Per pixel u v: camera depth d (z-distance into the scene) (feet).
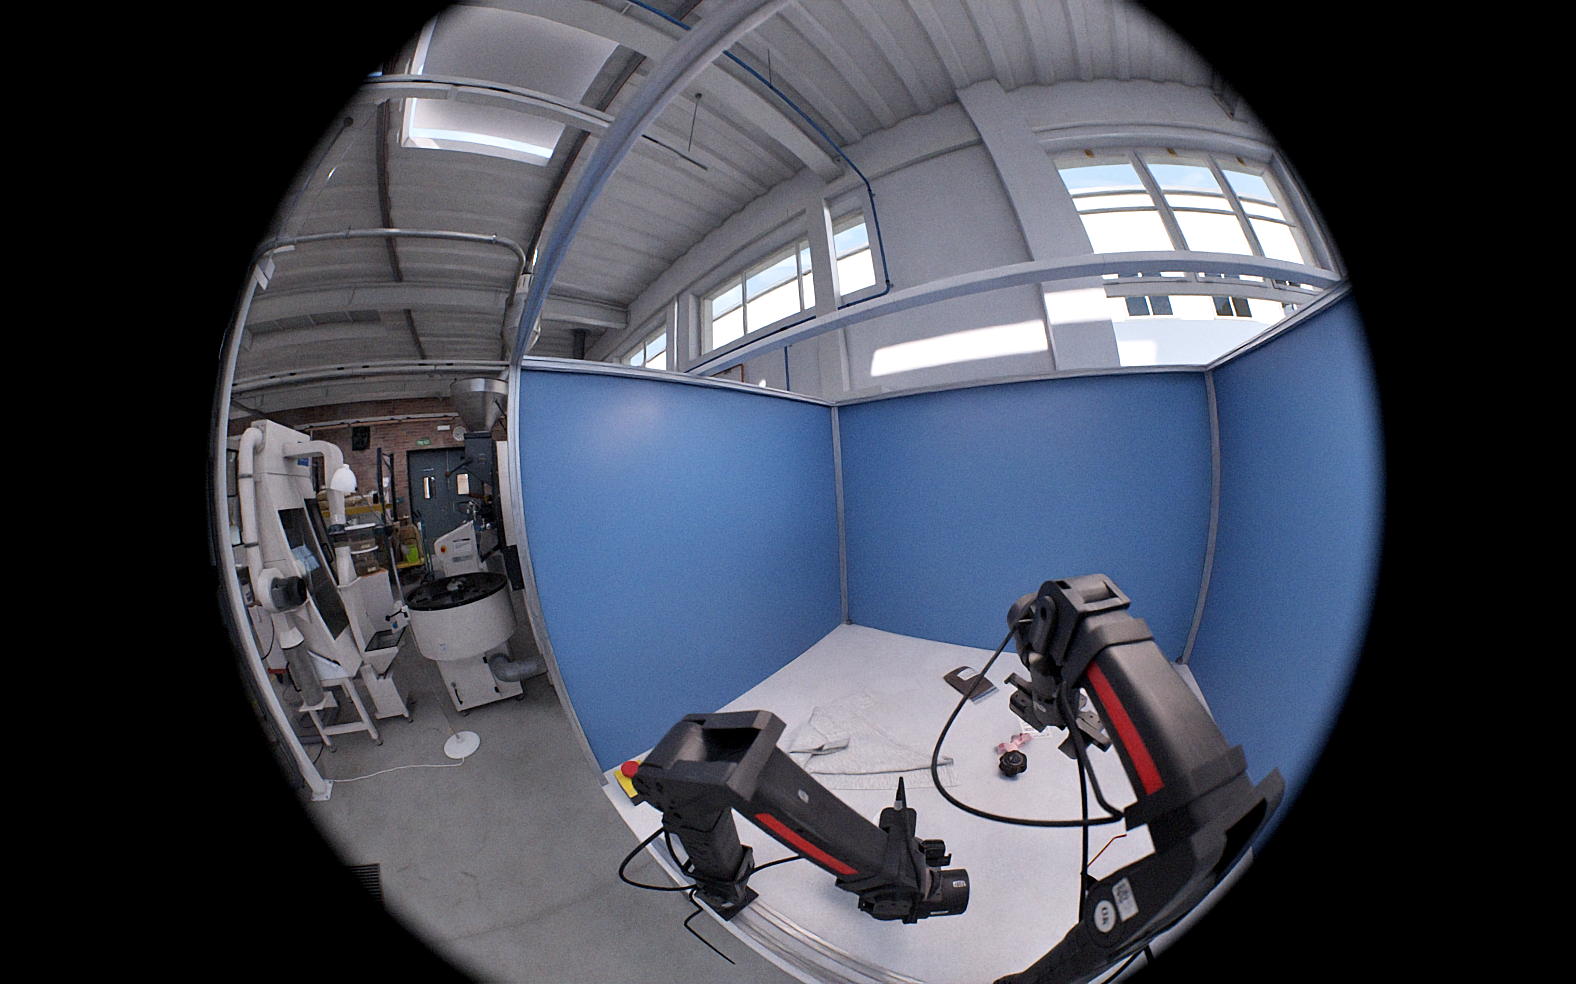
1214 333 2.180
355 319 4.950
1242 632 0.802
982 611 3.046
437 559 14.829
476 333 10.367
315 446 1.733
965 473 3.098
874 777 1.675
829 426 3.945
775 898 0.835
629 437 2.041
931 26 1.756
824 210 5.794
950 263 4.687
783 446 3.280
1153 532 1.904
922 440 3.359
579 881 1.506
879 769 1.705
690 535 2.421
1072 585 0.712
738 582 2.785
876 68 3.066
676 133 4.524
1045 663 0.781
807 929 0.641
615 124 0.335
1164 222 2.188
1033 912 0.418
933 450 3.293
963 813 1.227
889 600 3.751
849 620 4.096
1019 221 3.601
